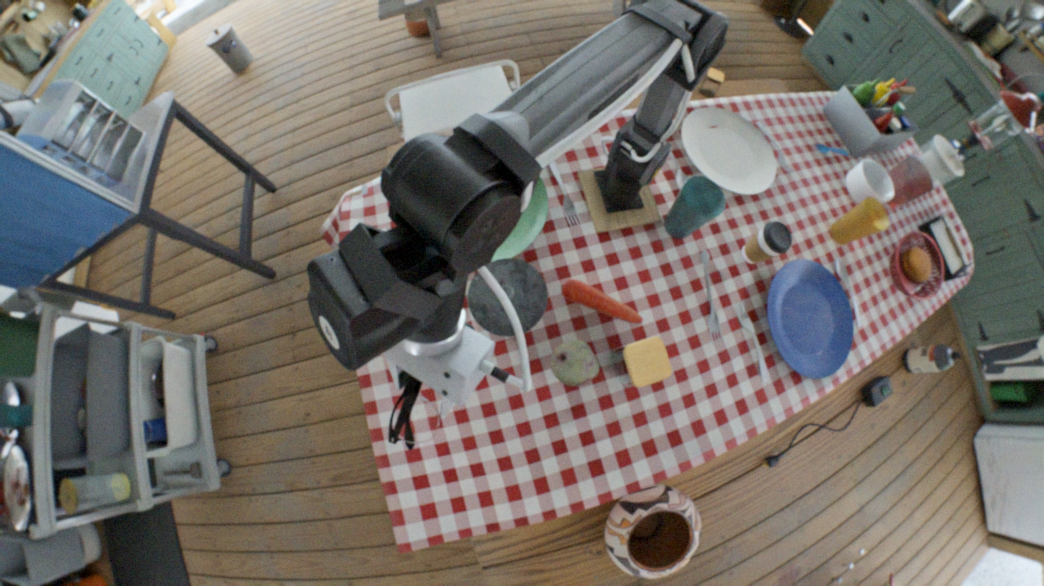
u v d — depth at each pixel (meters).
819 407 0.795
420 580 1.017
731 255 0.616
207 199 1.566
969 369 1.148
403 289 0.169
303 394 1.244
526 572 0.693
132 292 1.390
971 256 0.603
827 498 1.053
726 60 1.833
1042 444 0.611
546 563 0.701
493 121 0.174
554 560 0.703
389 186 0.178
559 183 0.650
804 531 1.016
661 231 0.632
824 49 1.630
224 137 1.717
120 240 1.511
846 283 0.594
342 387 1.257
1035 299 0.730
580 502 0.478
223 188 1.584
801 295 0.585
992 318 0.972
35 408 0.396
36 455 0.360
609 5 2.001
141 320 1.335
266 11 2.240
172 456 0.988
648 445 0.511
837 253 0.616
